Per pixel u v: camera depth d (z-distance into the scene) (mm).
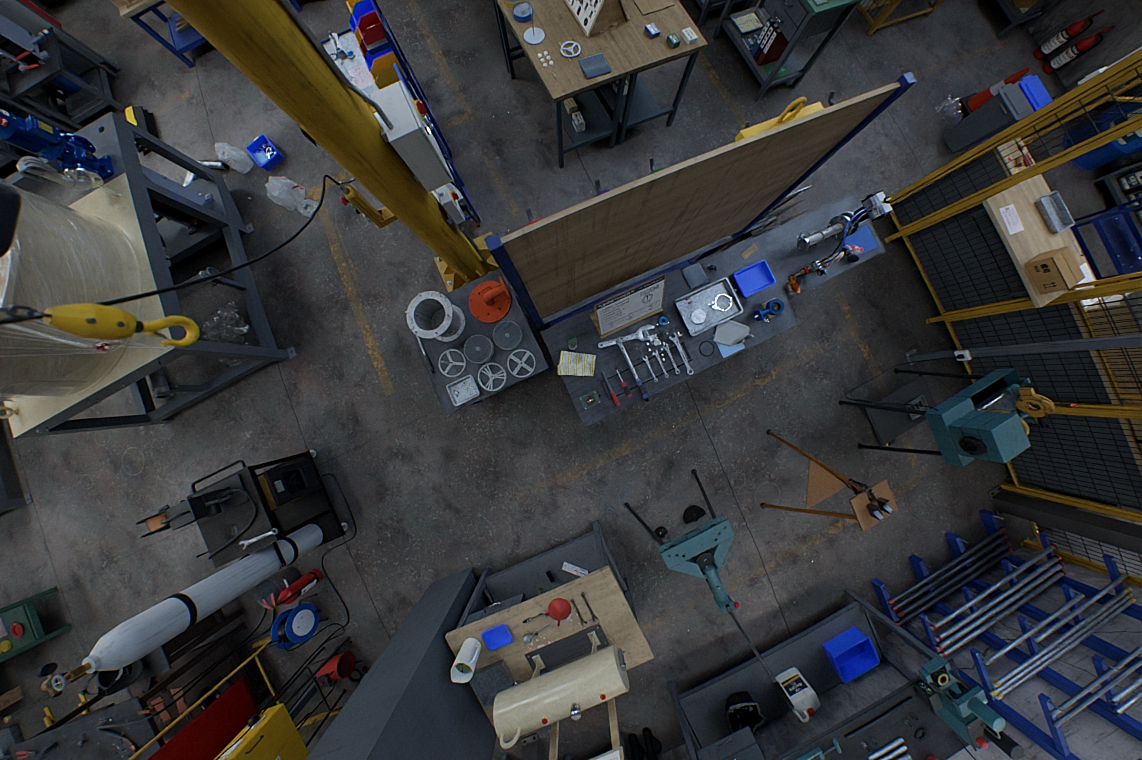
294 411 2650
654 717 2491
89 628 2517
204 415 2646
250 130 2816
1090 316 1753
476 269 2453
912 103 2842
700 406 2656
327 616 2541
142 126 2709
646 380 1861
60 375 1573
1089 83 1355
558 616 1727
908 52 2880
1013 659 1911
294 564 2568
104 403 2650
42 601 2529
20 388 1480
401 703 1363
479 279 2088
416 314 1834
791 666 2347
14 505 2501
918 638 2293
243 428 2640
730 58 2860
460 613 2111
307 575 2464
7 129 1411
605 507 2607
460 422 2647
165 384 2171
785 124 814
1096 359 1772
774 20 2286
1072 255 1661
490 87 2834
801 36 2195
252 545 1940
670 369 1860
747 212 1495
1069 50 2664
